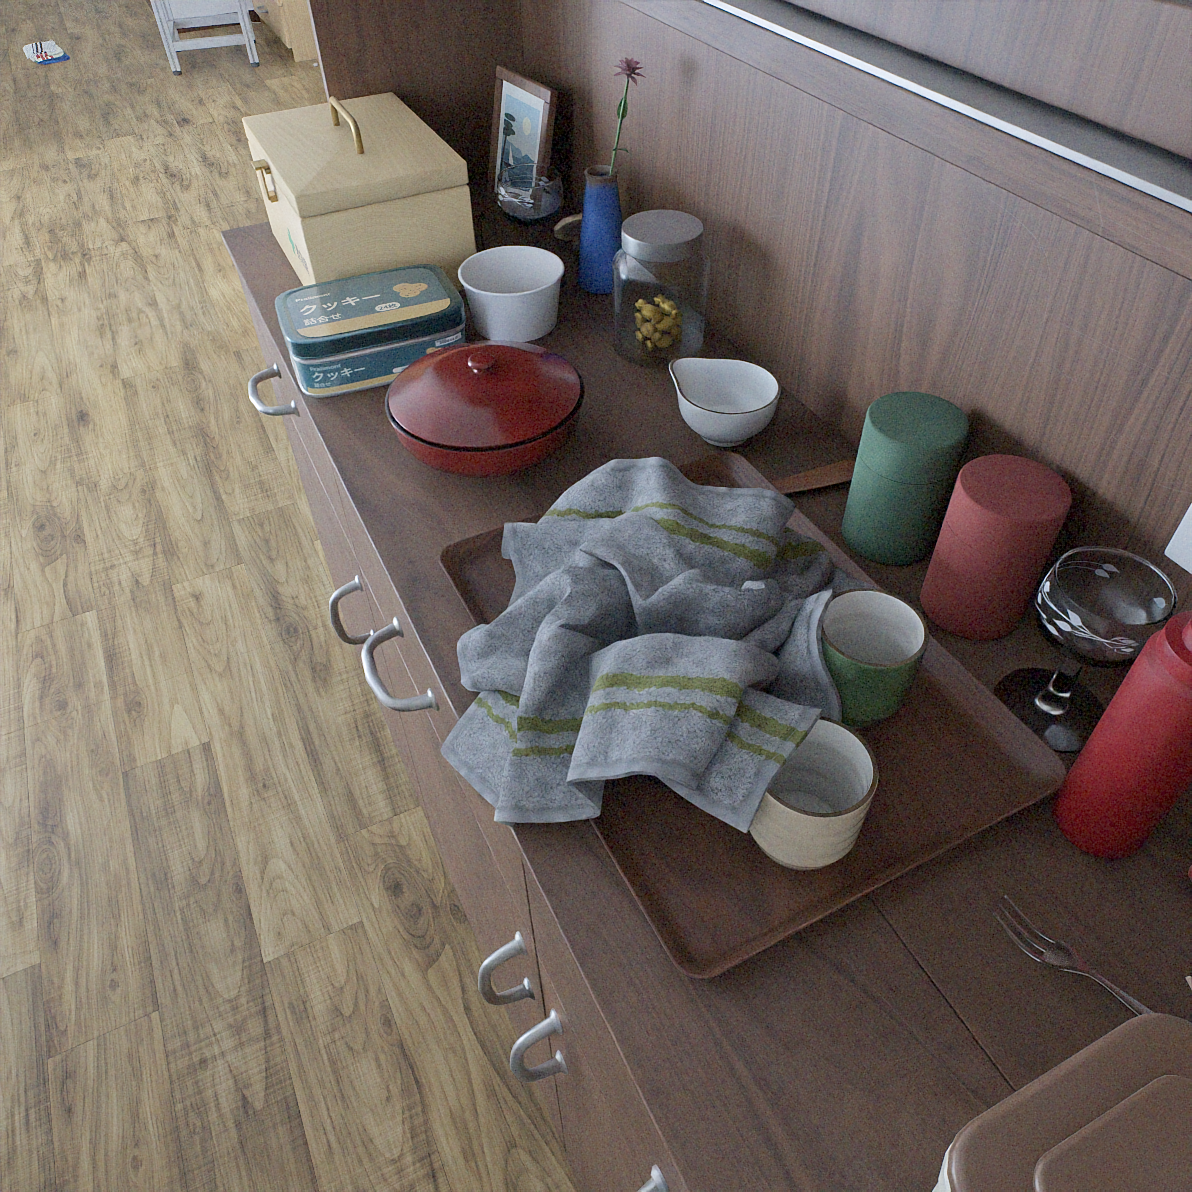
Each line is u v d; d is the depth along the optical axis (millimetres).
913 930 543
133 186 3525
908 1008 512
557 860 579
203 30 5023
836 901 540
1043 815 595
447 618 728
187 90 4314
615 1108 624
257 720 1728
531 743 576
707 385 902
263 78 4418
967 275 682
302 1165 1214
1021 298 645
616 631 654
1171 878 563
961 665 656
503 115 1209
